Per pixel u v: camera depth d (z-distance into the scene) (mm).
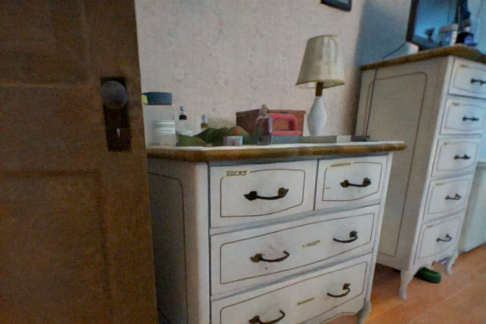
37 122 660
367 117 1603
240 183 802
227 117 1248
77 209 730
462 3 1778
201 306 852
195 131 1186
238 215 825
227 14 1142
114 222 753
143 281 812
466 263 2055
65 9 620
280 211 892
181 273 920
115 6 628
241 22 1180
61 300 786
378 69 1518
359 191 1054
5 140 657
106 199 733
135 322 842
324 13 1391
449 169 1507
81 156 696
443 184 1512
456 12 1821
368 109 1592
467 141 1539
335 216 1025
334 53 1153
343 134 1667
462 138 1514
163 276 1054
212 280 847
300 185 917
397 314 1483
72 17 628
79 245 755
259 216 858
